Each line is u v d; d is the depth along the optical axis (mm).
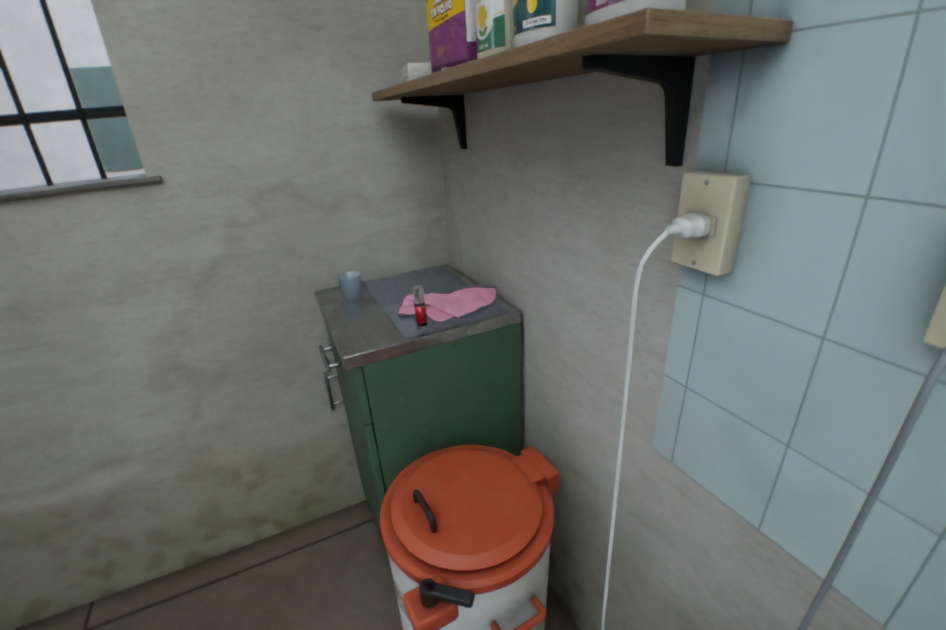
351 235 1239
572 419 950
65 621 1230
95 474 1163
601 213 720
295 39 1013
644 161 615
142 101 931
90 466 1150
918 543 408
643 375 718
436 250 1372
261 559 1403
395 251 1314
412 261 1350
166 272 1070
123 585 1313
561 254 848
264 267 1168
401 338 927
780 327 491
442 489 868
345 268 1266
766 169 466
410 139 1214
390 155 1206
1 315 952
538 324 989
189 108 973
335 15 1030
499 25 646
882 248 387
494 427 1117
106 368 1086
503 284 1101
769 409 526
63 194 927
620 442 611
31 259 942
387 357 907
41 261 951
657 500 754
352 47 1070
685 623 756
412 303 1086
